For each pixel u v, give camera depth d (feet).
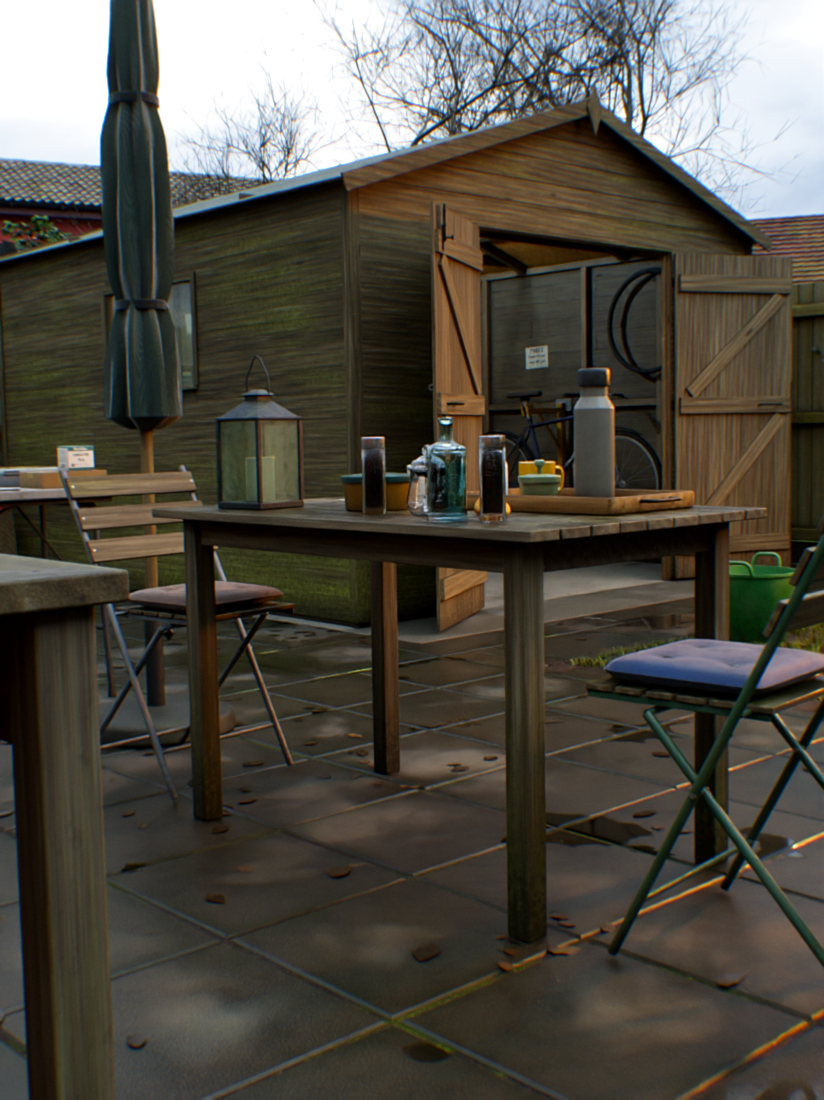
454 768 11.369
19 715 2.833
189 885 8.562
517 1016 6.564
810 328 26.937
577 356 29.437
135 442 23.914
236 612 10.605
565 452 29.626
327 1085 5.906
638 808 10.110
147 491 11.656
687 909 7.981
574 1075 5.954
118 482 11.466
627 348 28.376
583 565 7.721
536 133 21.579
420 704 14.111
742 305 24.796
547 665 16.331
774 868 8.688
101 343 24.556
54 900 2.812
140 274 12.514
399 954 7.369
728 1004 6.656
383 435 19.646
